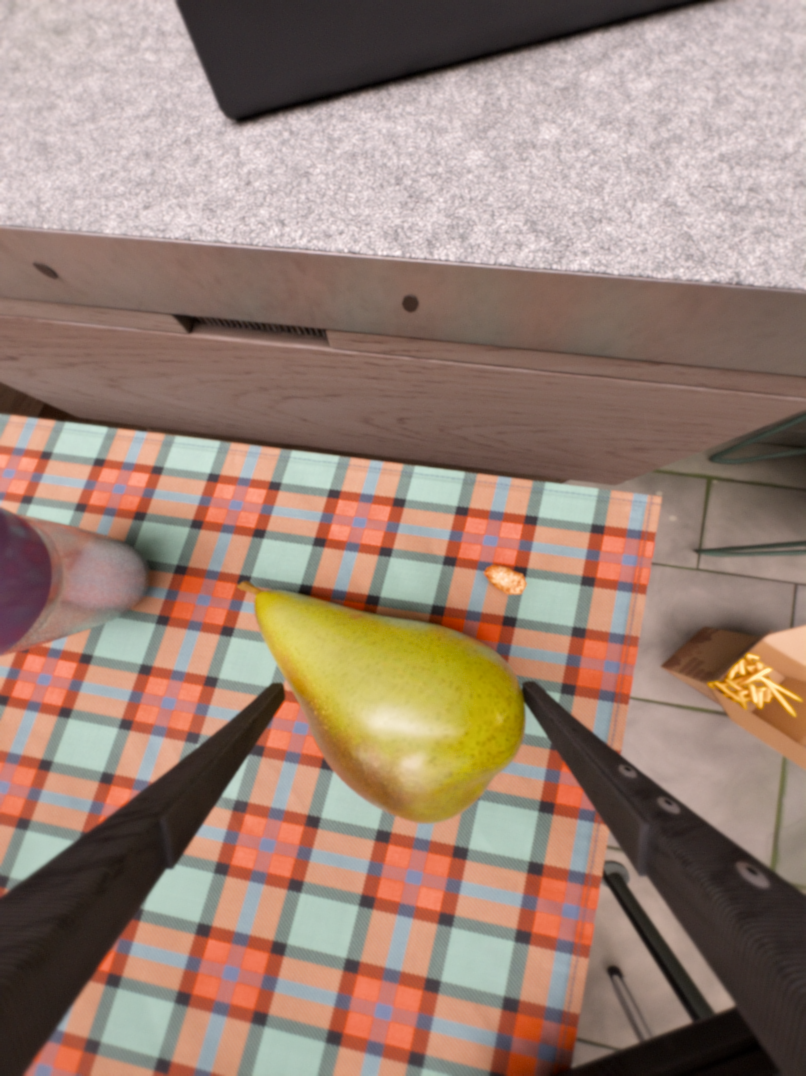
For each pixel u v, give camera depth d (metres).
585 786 0.056
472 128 0.083
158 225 0.084
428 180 0.081
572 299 0.083
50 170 0.088
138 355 0.144
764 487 0.909
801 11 0.083
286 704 0.125
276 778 0.121
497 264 0.077
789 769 0.804
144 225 0.084
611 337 0.094
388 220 0.080
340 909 0.114
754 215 0.075
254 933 0.114
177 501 0.140
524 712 0.071
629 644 0.122
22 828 0.123
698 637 0.844
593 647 0.122
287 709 0.125
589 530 0.129
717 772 0.811
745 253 0.074
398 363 0.122
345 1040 0.108
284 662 0.090
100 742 0.127
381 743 0.061
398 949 0.111
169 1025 0.111
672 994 0.749
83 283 0.104
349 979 0.111
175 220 0.084
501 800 0.116
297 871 0.116
